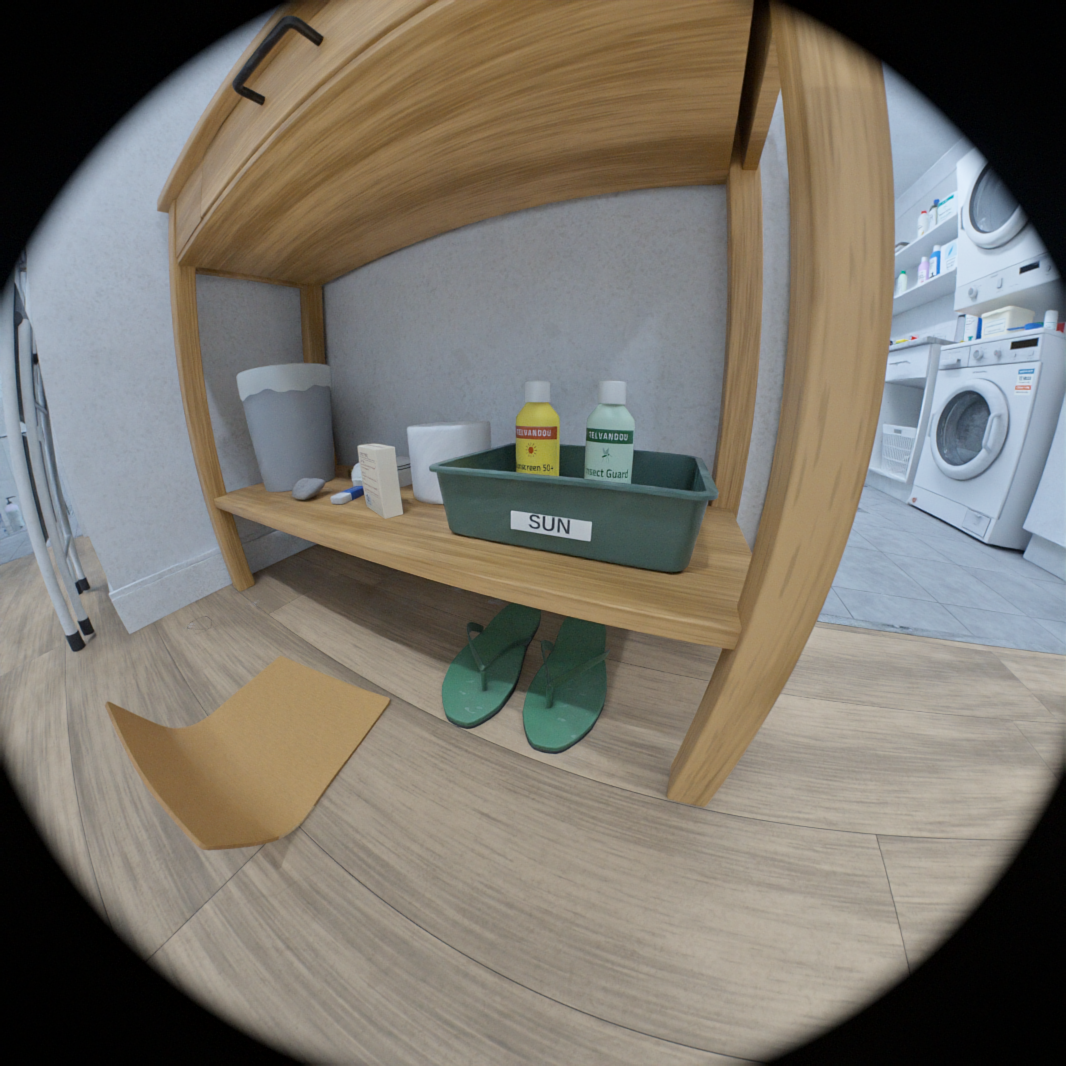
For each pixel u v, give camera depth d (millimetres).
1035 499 540
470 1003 105
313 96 145
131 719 184
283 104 153
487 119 206
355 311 594
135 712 256
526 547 294
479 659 367
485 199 355
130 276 291
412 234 435
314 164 227
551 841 218
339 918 143
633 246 371
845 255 88
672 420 443
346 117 175
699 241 335
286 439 475
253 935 114
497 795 259
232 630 445
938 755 205
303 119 163
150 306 339
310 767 257
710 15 85
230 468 563
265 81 147
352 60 123
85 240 207
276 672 372
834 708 306
